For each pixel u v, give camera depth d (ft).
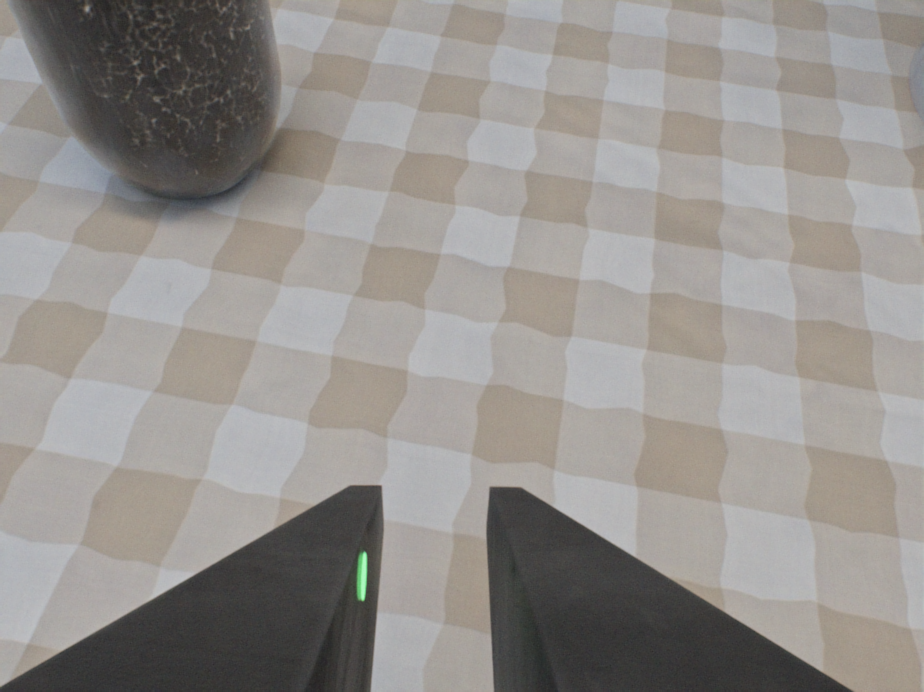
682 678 0.176
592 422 0.819
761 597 0.724
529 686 0.220
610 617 0.214
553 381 0.846
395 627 0.691
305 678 0.173
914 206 1.030
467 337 0.873
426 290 0.908
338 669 0.226
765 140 1.091
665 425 0.822
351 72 1.128
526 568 0.257
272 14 1.197
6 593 0.690
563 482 0.779
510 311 0.897
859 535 0.764
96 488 0.749
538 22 1.222
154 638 0.194
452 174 1.020
